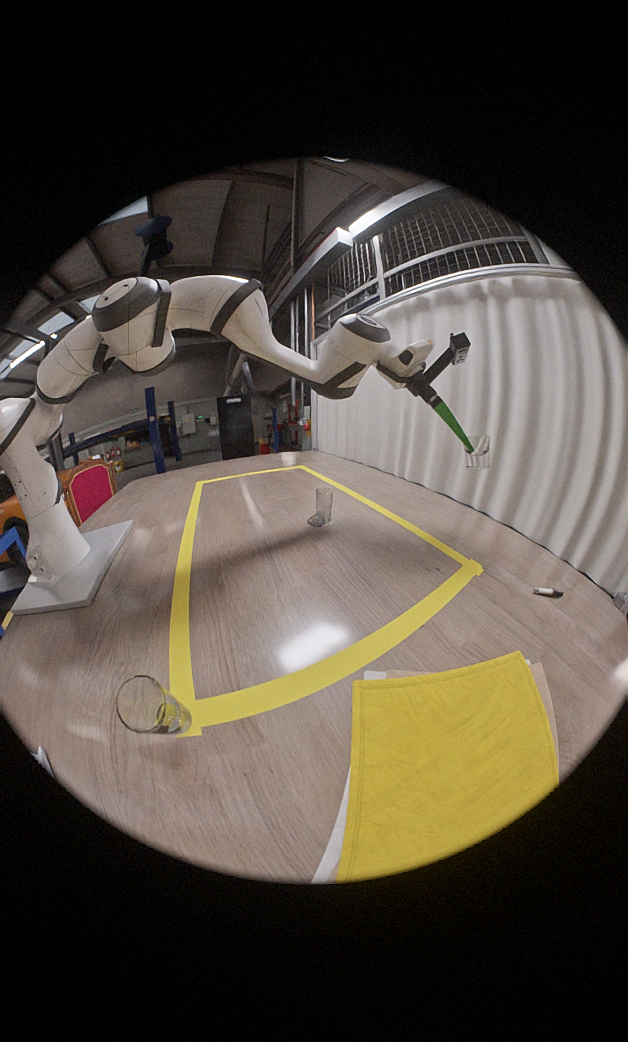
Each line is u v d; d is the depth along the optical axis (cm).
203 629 20.1
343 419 104.2
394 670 15.7
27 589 12.7
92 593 20.0
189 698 12.4
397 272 43.5
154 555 32.3
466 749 6.2
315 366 31.0
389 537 38.2
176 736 8.5
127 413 557.7
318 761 8.5
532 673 9.4
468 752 5.9
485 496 46.9
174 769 5.4
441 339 40.2
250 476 79.3
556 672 7.4
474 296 21.5
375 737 9.9
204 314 17.7
